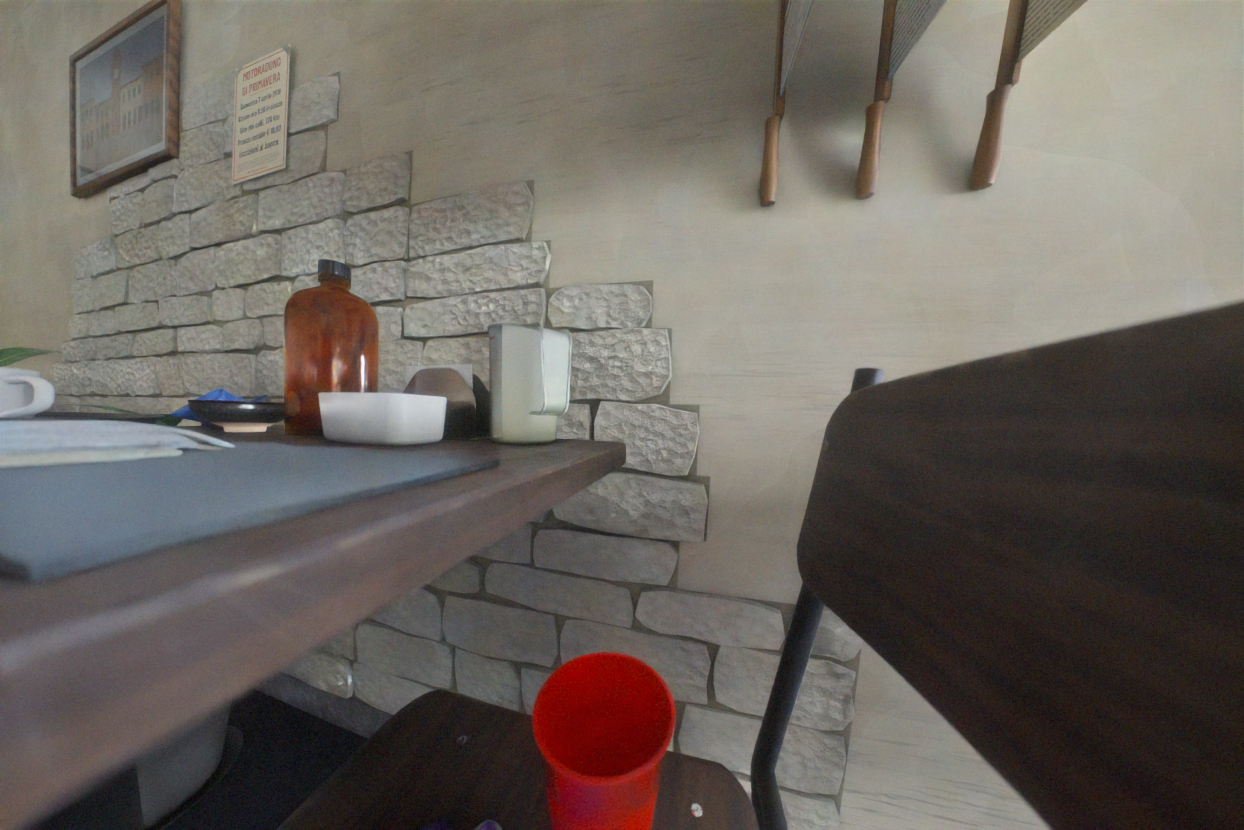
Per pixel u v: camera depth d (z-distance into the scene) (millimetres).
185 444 157
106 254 865
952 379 158
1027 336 371
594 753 237
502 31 528
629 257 490
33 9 978
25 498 80
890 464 189
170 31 730
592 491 508
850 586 202
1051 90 352
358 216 614
